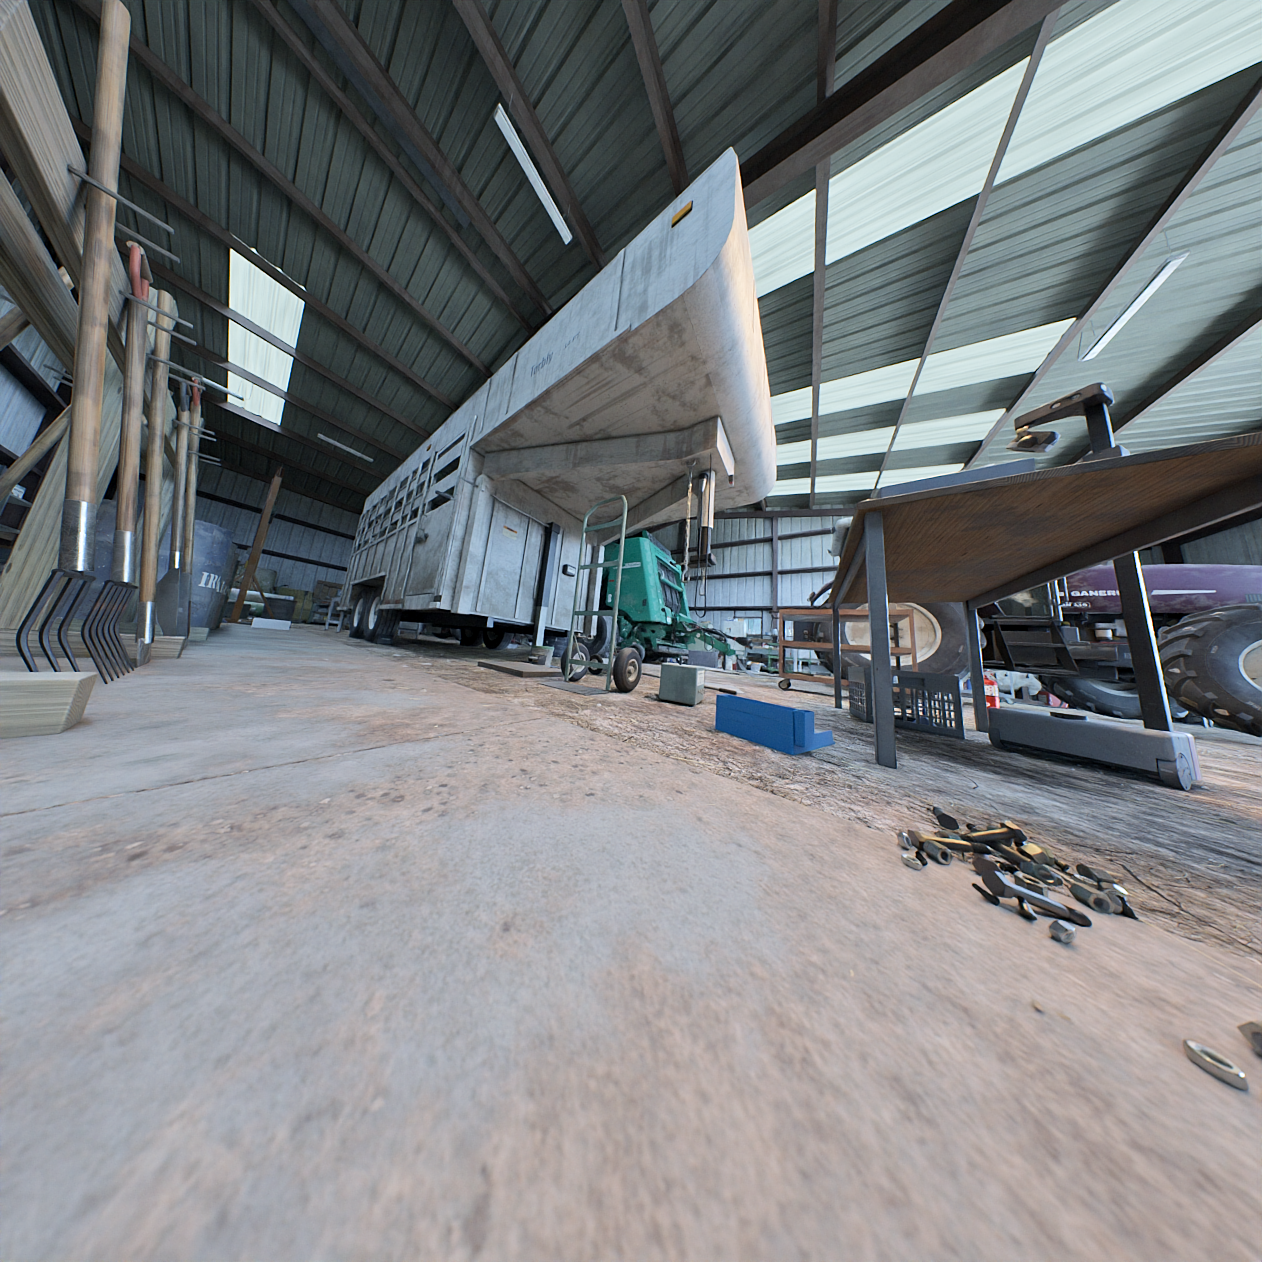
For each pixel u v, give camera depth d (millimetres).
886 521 875
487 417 2358
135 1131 117
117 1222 99
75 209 588
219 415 7555
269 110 3649
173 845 258
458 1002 170
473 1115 130
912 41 2415
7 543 4986
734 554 11474
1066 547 912
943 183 3200
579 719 866
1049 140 2797
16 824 262
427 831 312
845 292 4312
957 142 2946
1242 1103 161
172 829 276
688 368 1582
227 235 4581
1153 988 223
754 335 1605
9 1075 127
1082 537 846
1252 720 2322
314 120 3733
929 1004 195
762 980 199
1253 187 2755
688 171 3568
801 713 731
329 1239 101
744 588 11002
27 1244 94
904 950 233
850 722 1331
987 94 2663
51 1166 108
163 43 3232
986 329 4305
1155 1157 139
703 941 223
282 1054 142
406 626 12943
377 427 8174
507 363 2311
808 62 2732
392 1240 102
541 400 1892
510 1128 128
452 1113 130
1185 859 425
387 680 1143
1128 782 814
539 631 2939
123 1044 140
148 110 3603
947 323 4355
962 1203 121
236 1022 151
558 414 1994
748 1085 149
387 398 7377
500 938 209
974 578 1254
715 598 11619
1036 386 4853
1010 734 1067
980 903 292
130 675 819
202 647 1536
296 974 175
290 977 173
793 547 10231
